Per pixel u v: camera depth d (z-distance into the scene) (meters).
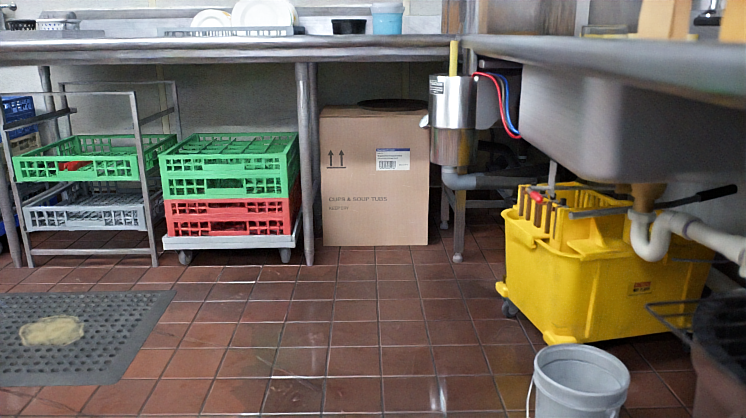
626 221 1.896
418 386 1.525
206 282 2.172
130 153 2.650
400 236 2.520
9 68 2.701
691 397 1.463
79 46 1.899
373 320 1.878
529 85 1.410
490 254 2.426
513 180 2.053
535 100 1.362
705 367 0.787
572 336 1.532
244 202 2.324
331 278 2.200
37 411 1.424
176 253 2.457
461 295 2.055
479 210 2.953
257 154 2.153
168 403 1.458
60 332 1.783
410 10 2.645
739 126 1.035
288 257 2.333
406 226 2.506
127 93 2.090
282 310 1.949
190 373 1.588
